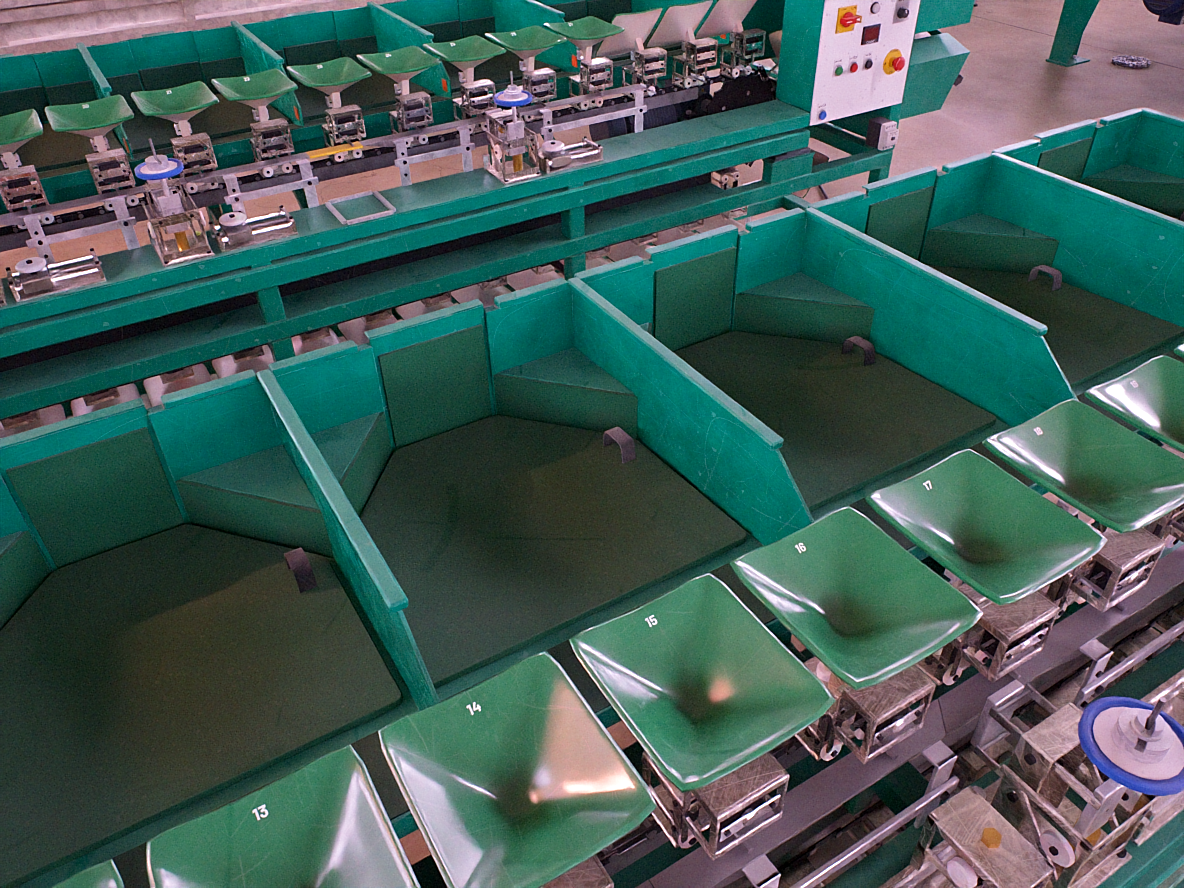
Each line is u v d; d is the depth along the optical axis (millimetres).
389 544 1101
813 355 1423
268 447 1169
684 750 694
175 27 4203
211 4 4342
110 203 1929
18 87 2313
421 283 2175
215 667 952
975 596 900
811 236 1472
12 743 885
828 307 1429
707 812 718
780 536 1040
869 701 787
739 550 1074
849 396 1320
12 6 3856
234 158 2206
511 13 2736
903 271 1328
